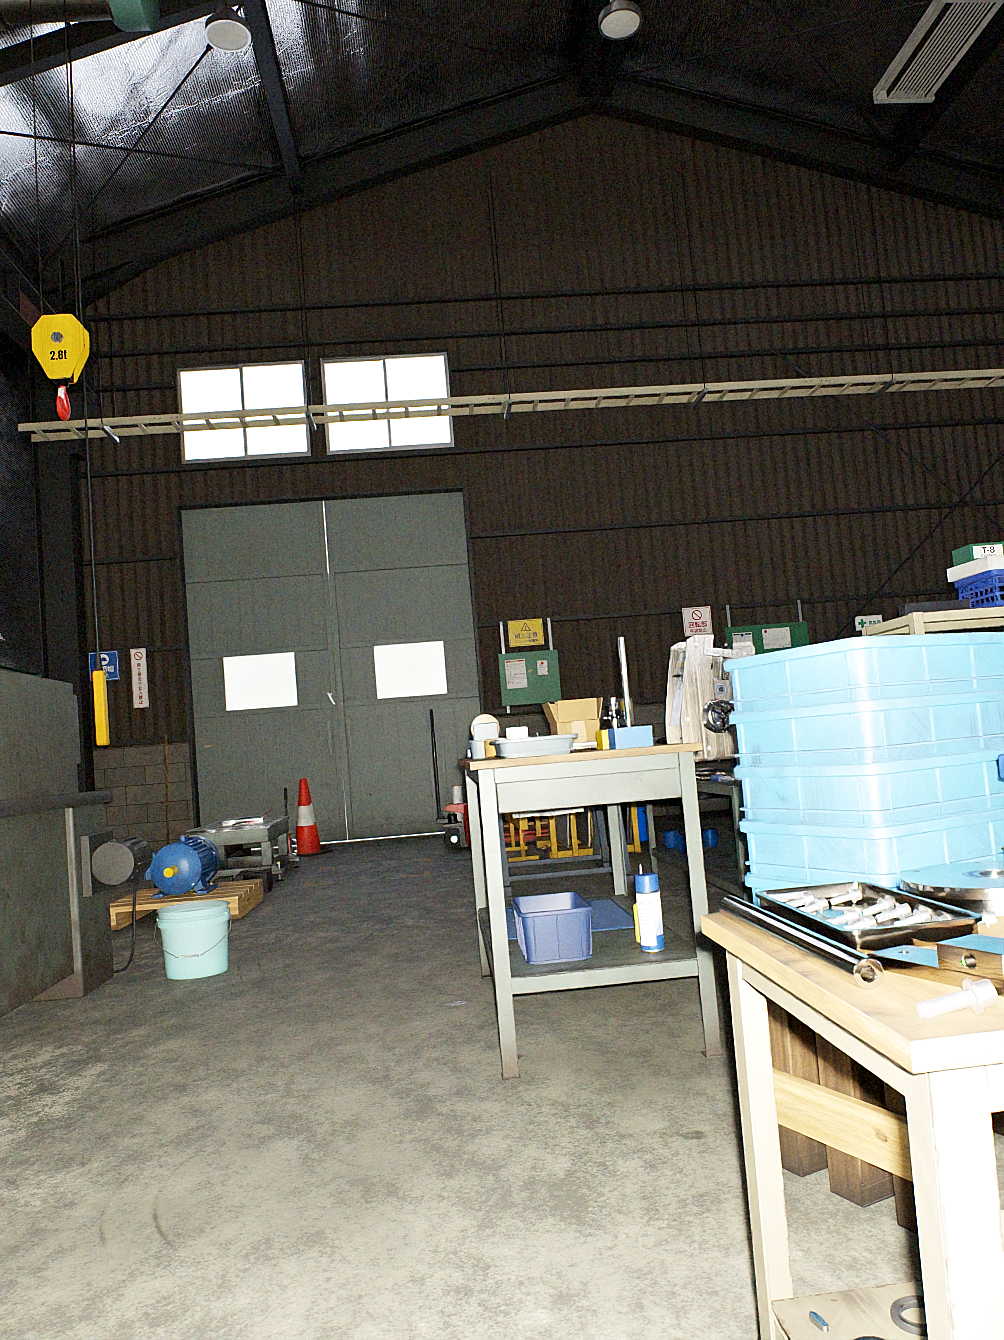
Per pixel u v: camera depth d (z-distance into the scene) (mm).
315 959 4311
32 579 9822
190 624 10526
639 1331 1401
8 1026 3522
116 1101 2606
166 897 5852
